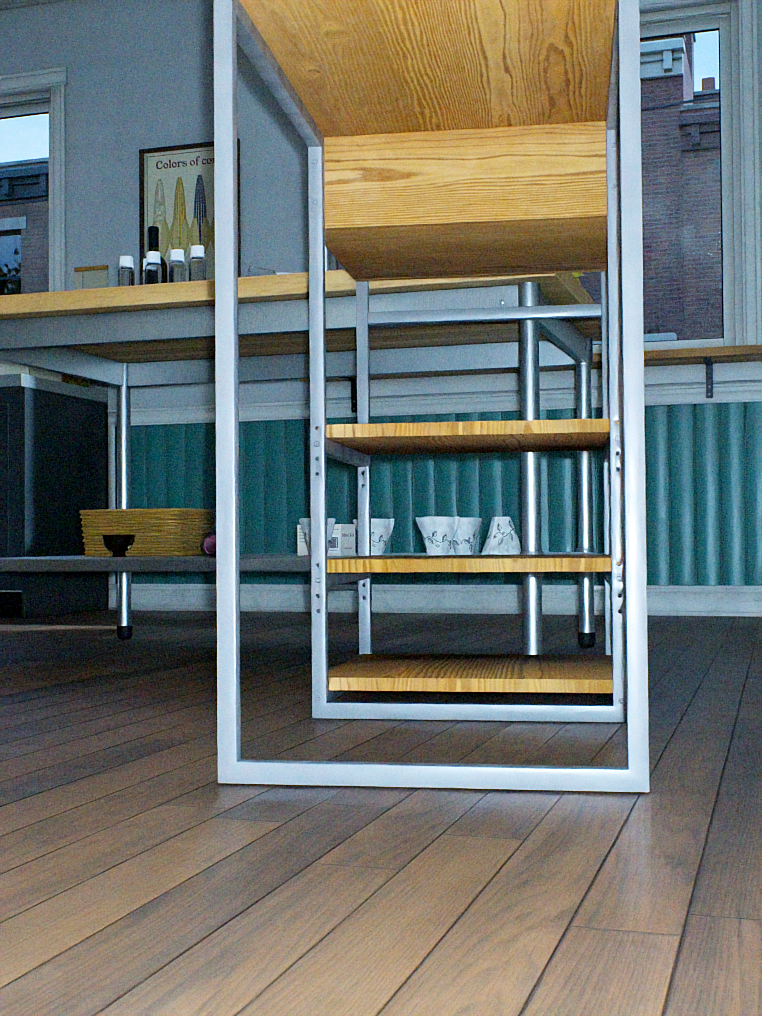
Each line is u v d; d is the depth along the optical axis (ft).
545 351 11.108
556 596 15.707
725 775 5.057
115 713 7.023
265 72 5.706
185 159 17.390
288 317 9.158
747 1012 2.541
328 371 11.712
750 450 15.056
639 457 4.719
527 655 7.959
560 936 3.035
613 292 6.533
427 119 6.601
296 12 5.251
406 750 5.717
